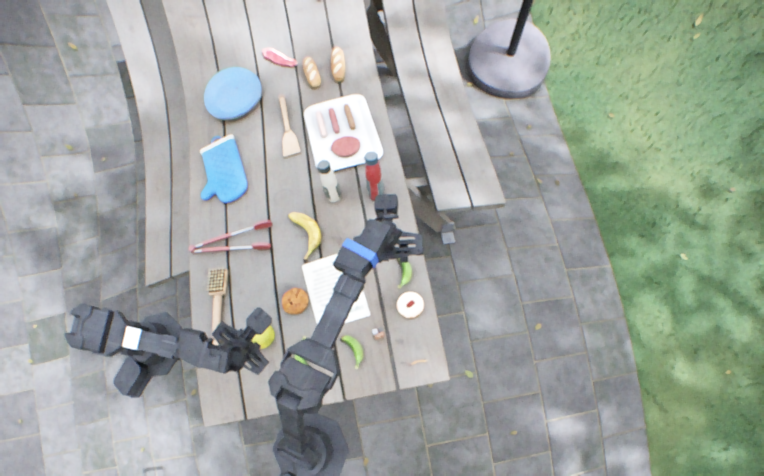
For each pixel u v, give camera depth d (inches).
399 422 69.21
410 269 39.39
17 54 74.20
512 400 68.71
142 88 54.76
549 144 69.88
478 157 52.43
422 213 60.74
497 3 71.20
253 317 29.70
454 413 68.98
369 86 41.25
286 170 41.16
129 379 38.82
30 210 73.37
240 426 70.25
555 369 68.63
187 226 53.58
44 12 74.29
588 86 69.94
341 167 40.35
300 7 41.90
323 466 37.14
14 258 73.30
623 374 68.36
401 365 40.06
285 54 41.79
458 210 53.19
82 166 73.27
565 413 68.35
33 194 73.45
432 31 53.40
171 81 54.64
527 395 68.67
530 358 68.81
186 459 70.31
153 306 71.50
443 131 52.73
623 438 67.76
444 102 52.91
